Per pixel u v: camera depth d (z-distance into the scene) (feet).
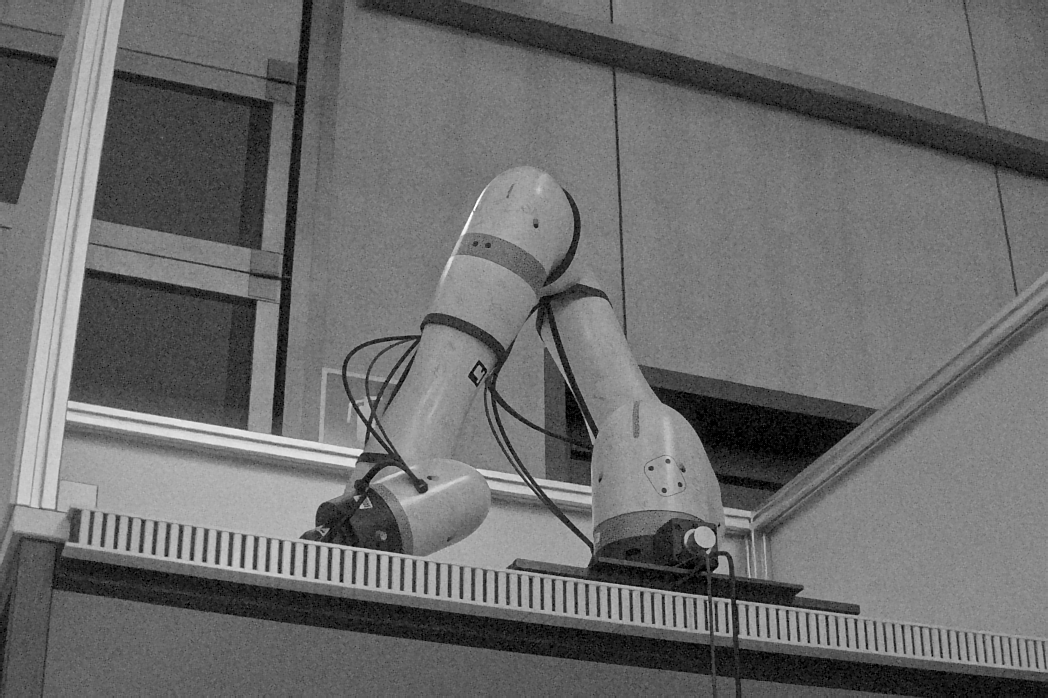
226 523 10.473
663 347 13.554
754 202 14.593
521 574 6.042
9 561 5.751
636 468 6.796
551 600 6.044
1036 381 9.281
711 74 14.803
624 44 14.446
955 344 14.741
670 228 14.120
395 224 13.135
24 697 5.326
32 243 6.717
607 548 6.724
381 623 5.914
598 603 6.117
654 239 14.005
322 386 12.272
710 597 6.166
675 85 14.862
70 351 5.885
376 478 7.037
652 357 13.471
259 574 5.678
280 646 6.467
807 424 13.944
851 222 14.916
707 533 6.472
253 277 12.250
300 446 10.748
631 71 14.744
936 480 10.022
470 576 5.967
